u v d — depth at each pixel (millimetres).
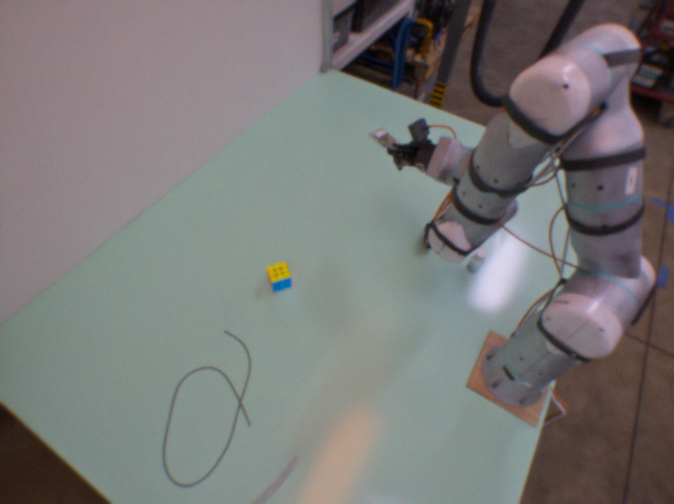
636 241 637
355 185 1390
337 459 888
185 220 1265
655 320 1998
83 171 1037
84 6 863
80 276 1130
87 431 898
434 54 3141
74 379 964
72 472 1506
